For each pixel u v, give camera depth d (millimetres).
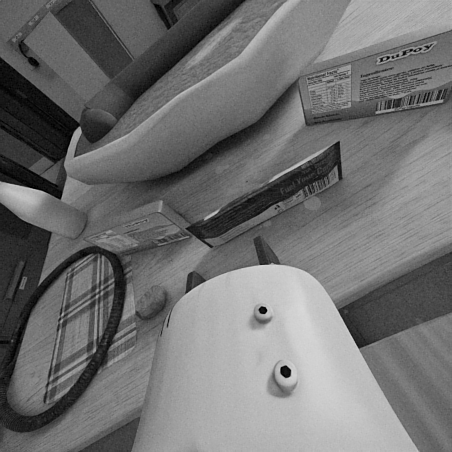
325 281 211
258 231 275
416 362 156
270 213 258
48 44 1314
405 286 802
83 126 341
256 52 247
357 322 814
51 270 474
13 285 1527
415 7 343
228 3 347
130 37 2026
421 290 777
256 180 320
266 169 321
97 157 316
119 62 1514
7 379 350
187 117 290
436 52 209
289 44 281
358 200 235
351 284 199
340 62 243
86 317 345
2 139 3486
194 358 58
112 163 318
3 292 1487
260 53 250
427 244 188
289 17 262
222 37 314
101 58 1400
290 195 241
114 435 1036
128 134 293
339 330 59
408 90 242
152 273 326
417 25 322
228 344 57
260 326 58
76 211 499
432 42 204
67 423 268
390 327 766
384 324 777
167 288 298
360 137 273
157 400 58
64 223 463
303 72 266
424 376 151
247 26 288
